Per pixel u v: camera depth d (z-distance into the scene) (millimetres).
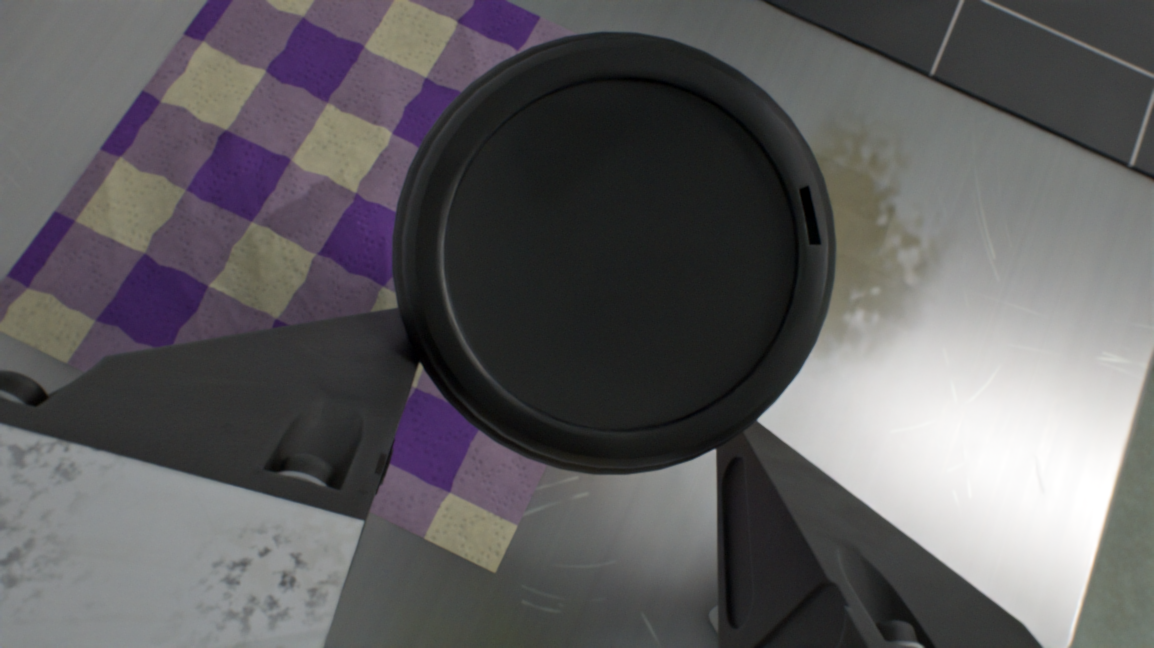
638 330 106
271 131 274
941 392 269
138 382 81
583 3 297
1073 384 274
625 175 104
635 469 115
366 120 278
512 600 243
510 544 247
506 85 102
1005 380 272
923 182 289
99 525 62
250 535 66
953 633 95
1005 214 288
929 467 263
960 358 273
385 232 268
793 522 108
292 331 105
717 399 107
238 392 86
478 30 290
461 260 106
